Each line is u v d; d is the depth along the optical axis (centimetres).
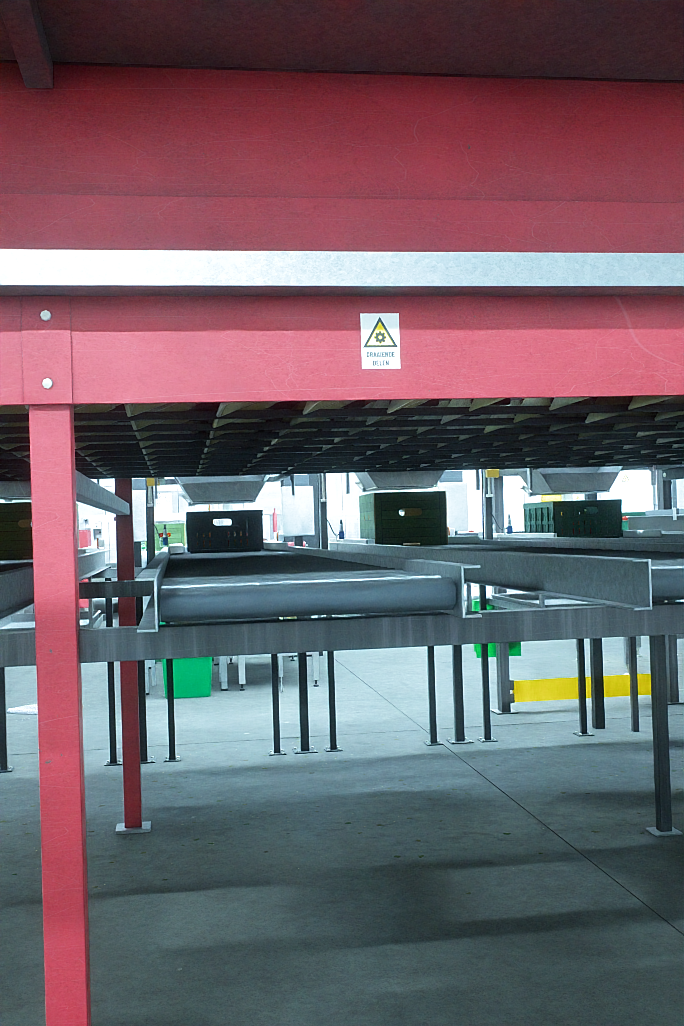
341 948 274.7
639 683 626.2
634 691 541.7
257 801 426.5
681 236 177.9
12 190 164.3
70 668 163.5
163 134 167.7
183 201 166.1
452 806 409.5
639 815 389.0
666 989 245.0
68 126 165.7
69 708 163.4
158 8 148.8
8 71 164.5
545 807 403.9
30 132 164.8
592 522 458.4
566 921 288.3
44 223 163.1
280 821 396.1
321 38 159.4
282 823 393.3
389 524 444.9
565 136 177.2
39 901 317.6
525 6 151.6
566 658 840.0
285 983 254.6
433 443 297.6
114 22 152.4
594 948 269.6
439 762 486.1
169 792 446.0
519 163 176.0
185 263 159.0
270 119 170.2
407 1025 231.3
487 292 170.5
